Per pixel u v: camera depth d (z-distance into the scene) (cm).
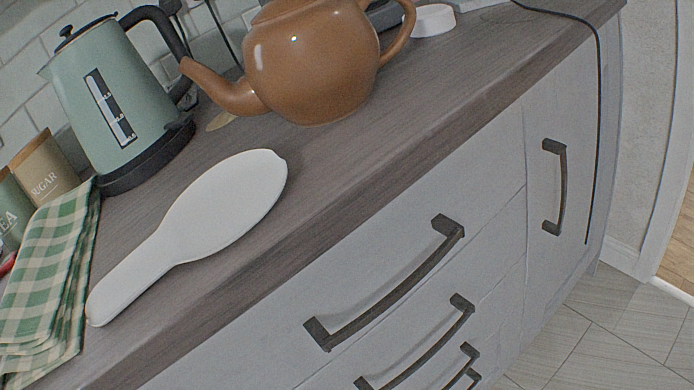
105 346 21.7
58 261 31.5
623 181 83.1
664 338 72.8
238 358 29.2
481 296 50.5
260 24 30.8
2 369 18.6
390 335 40.5
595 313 91.6
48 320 23.6
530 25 41.5
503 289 54.6
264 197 28.4
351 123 34.6
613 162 72.7
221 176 31.4
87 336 23.2
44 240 34.6
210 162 39.2
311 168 30.7
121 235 34.1
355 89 33.4
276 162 30.4
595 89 55.0
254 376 31.0
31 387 19.8
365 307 35.9
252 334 29.1
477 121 32.4
